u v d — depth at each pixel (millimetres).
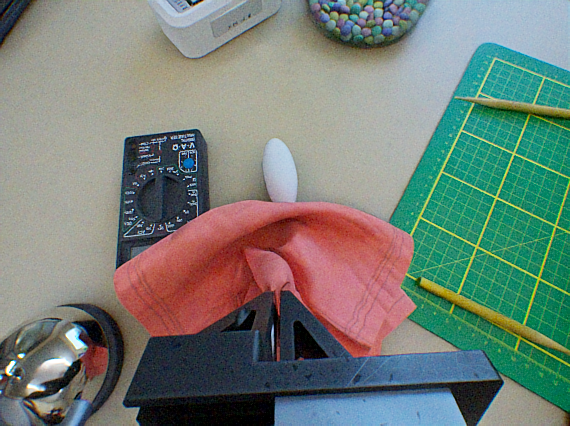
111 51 319
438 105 284
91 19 335
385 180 260
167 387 68
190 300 225
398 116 281
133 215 231
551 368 207
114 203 260
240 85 299
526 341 213
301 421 62
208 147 276
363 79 297
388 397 64
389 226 224
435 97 287
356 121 281
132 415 207
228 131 281
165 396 66
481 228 241
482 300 223
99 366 195
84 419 69
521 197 249
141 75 307
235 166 269
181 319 224
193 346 76
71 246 249
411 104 285
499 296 223
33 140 284
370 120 281
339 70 301
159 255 190
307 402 65
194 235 192
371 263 223
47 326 190
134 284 190
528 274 228
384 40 313
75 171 272
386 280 216
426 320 219
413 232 241
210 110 290
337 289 209
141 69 309
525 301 222
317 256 209
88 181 268
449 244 237
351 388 65
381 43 311
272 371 69
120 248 223
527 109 269
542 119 273
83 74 309
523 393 205
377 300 208
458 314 220
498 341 213
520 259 232
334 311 200
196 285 223
